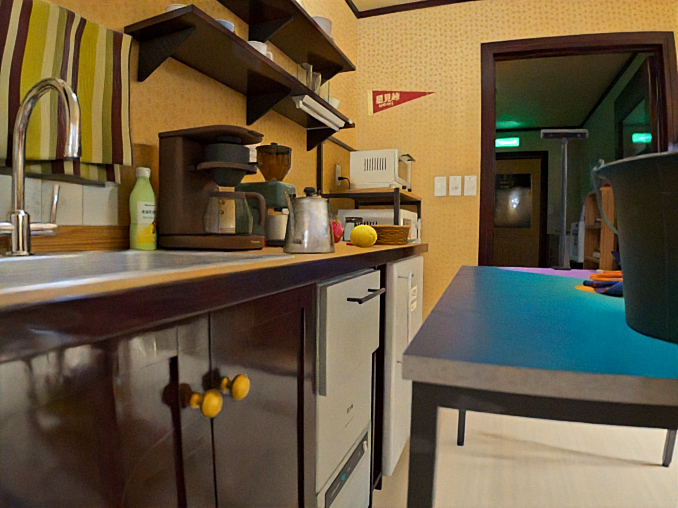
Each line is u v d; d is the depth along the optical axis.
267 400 0.652
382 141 2.573
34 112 0.679
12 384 0.278
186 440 0.463
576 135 1.435
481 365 0.407
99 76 0.817
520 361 0.412
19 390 0.283
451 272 2.448
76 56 0.771
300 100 1.455
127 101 0.877
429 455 0.440
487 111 2.317
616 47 2.071
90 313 0.300
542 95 4.059
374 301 1.129
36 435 0.301
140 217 0.940
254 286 0.515
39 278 0.653
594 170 0.597
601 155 4.056
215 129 0.919
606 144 3.872
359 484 1.108
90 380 0.345
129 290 0.336
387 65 2.537
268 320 0.635
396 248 1.252
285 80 1.307
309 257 0.761
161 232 0.994
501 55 2.312
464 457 1.551
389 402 1.345
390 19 2.514
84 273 0.737
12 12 0.613
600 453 1.519
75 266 0.720
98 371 0.353
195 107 1.228
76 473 0.334
